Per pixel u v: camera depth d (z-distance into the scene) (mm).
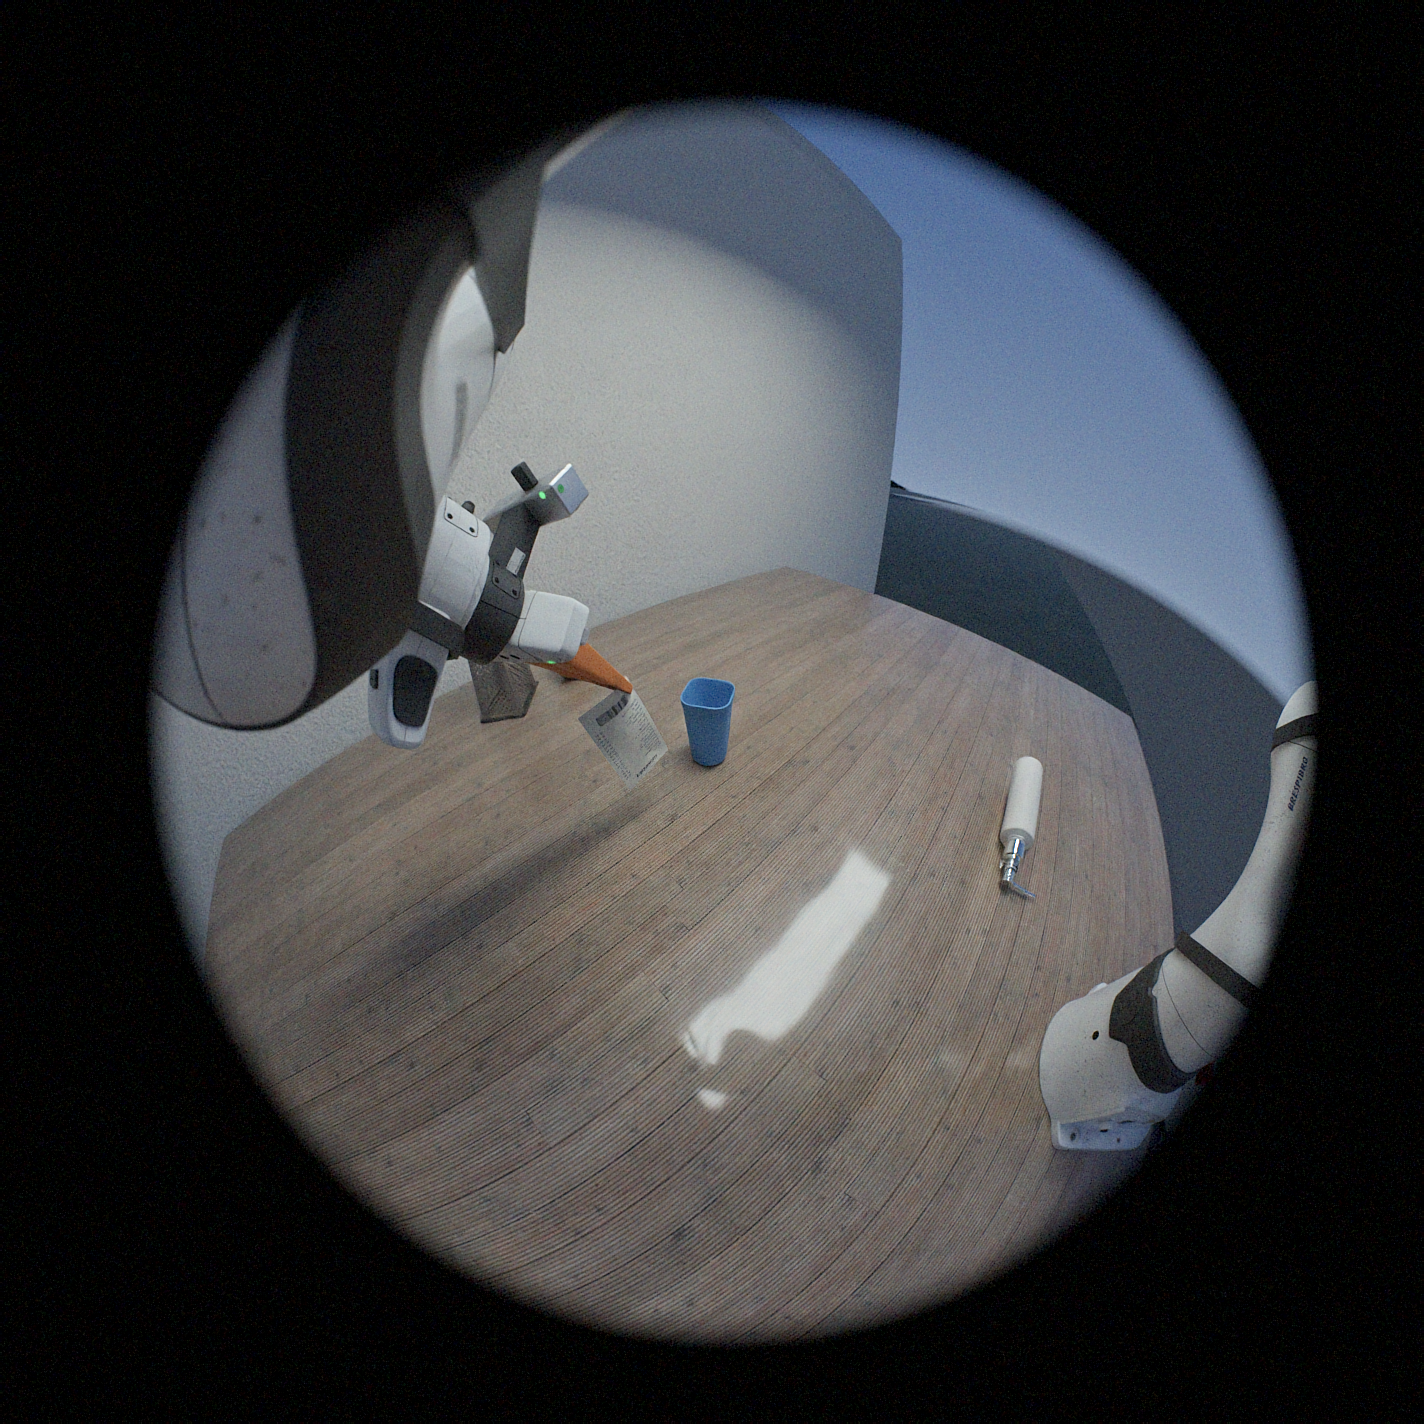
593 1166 146
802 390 1087
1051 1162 92
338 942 224
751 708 610
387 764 462
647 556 982
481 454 537
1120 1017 123
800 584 1163
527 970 273
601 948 302
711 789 470
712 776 488
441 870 338
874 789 473
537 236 297
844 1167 151
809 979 286
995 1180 104
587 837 402
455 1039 201
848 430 1396
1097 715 636
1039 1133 123
